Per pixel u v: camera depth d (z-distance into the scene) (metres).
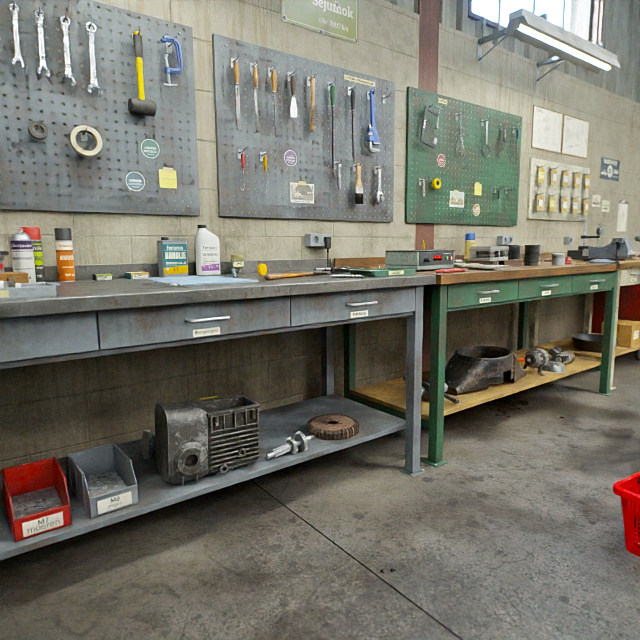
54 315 1.285
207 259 2.179
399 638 1.300
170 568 1.591
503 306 3.826
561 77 3.976
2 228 1.818
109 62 1.956
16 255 1.671
